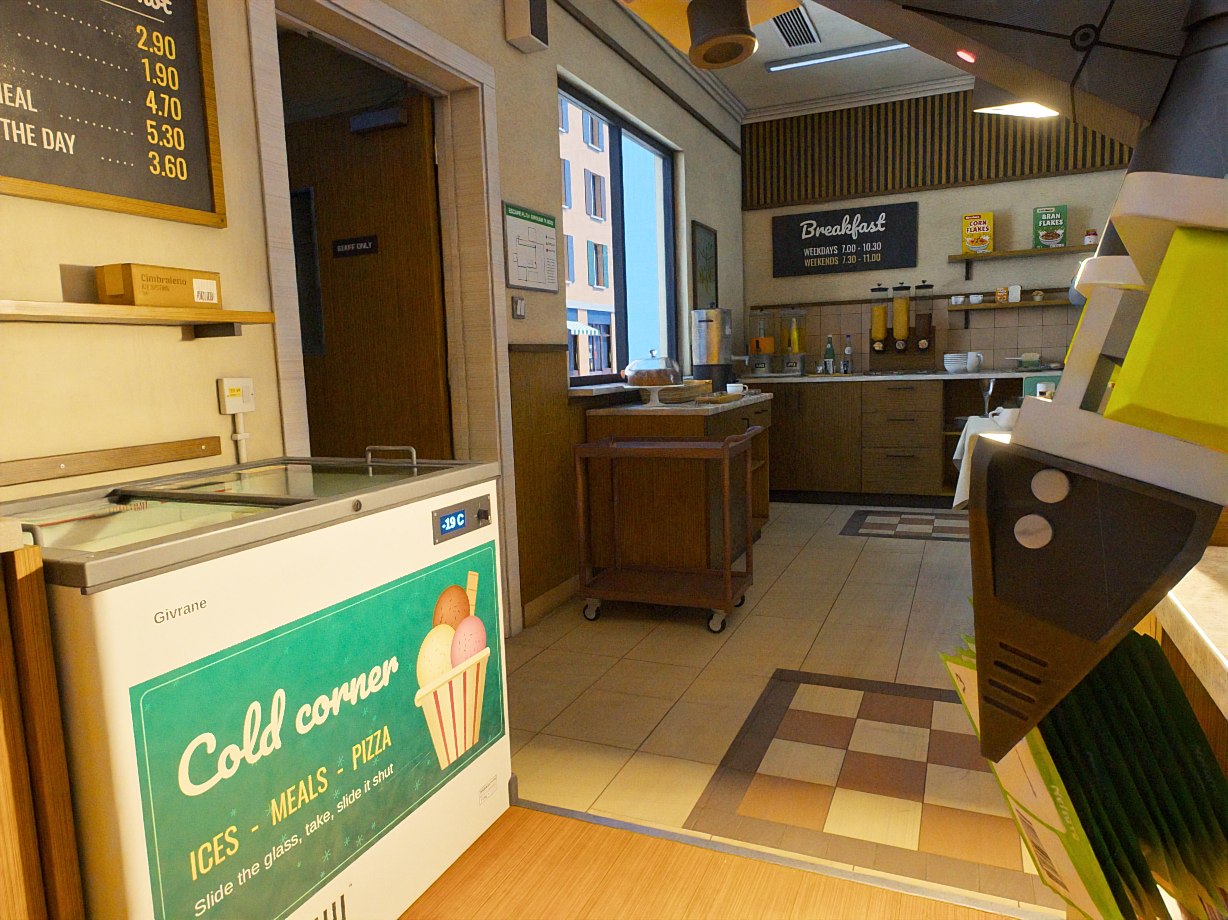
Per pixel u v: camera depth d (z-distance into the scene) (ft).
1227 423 0.287
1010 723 0.479
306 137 10.563
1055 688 0.450
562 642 10.136
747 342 20.953
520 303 10.400
